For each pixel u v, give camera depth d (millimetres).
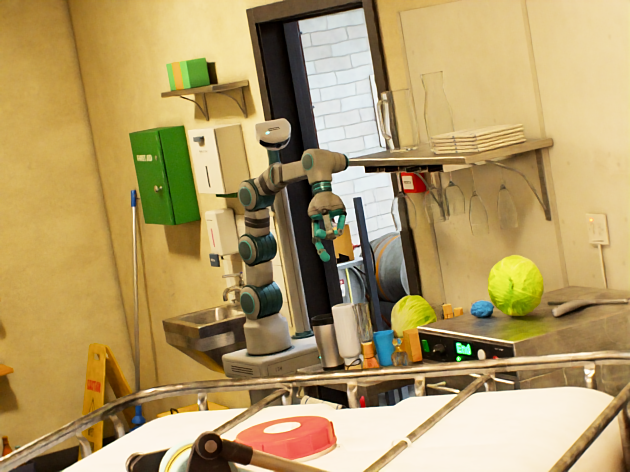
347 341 4958
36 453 3405
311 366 5190
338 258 6487
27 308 8189
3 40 8093
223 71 6680
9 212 8133
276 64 6325
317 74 8878
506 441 2917
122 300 8411
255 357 5467
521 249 4954
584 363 3358
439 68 5165
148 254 7922
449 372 3488
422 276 5543
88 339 8338
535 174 4805
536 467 2783
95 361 8132
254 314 5476
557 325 4140
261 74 6325
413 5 5236
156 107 7432
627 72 4322
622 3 4283
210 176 6693
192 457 1497
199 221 7246
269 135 5541
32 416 8218
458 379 4300
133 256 7897
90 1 7930
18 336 8173
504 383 4096
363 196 9028
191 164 7194
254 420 3417
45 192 8213
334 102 8929
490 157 4594
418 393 3502
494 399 3239
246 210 5429
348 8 5823
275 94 6327
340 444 3045
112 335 8395
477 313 4420
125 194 8043
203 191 6793
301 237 6396
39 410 8233
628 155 4391
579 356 3359
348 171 8981
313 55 8864
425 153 4907
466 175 5150
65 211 8263
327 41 8899
